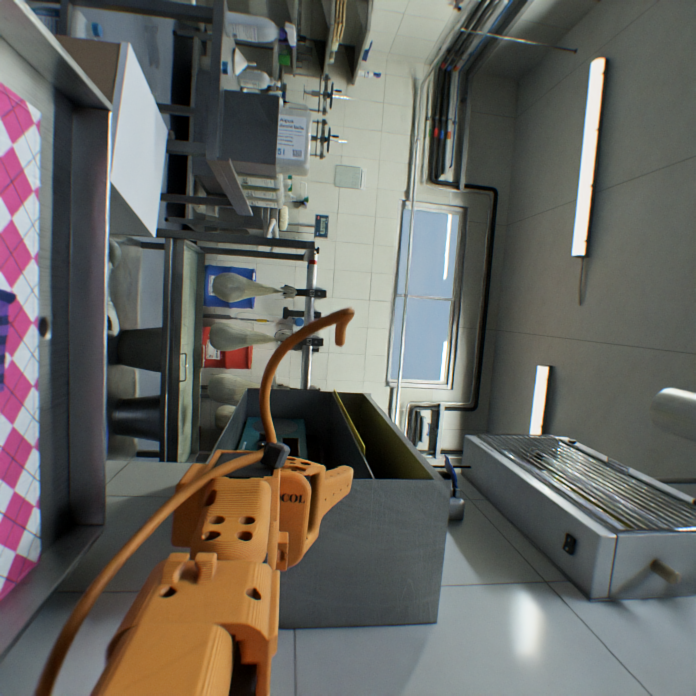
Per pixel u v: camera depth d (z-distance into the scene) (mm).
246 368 3969
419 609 538
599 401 3039
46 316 525
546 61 3916
